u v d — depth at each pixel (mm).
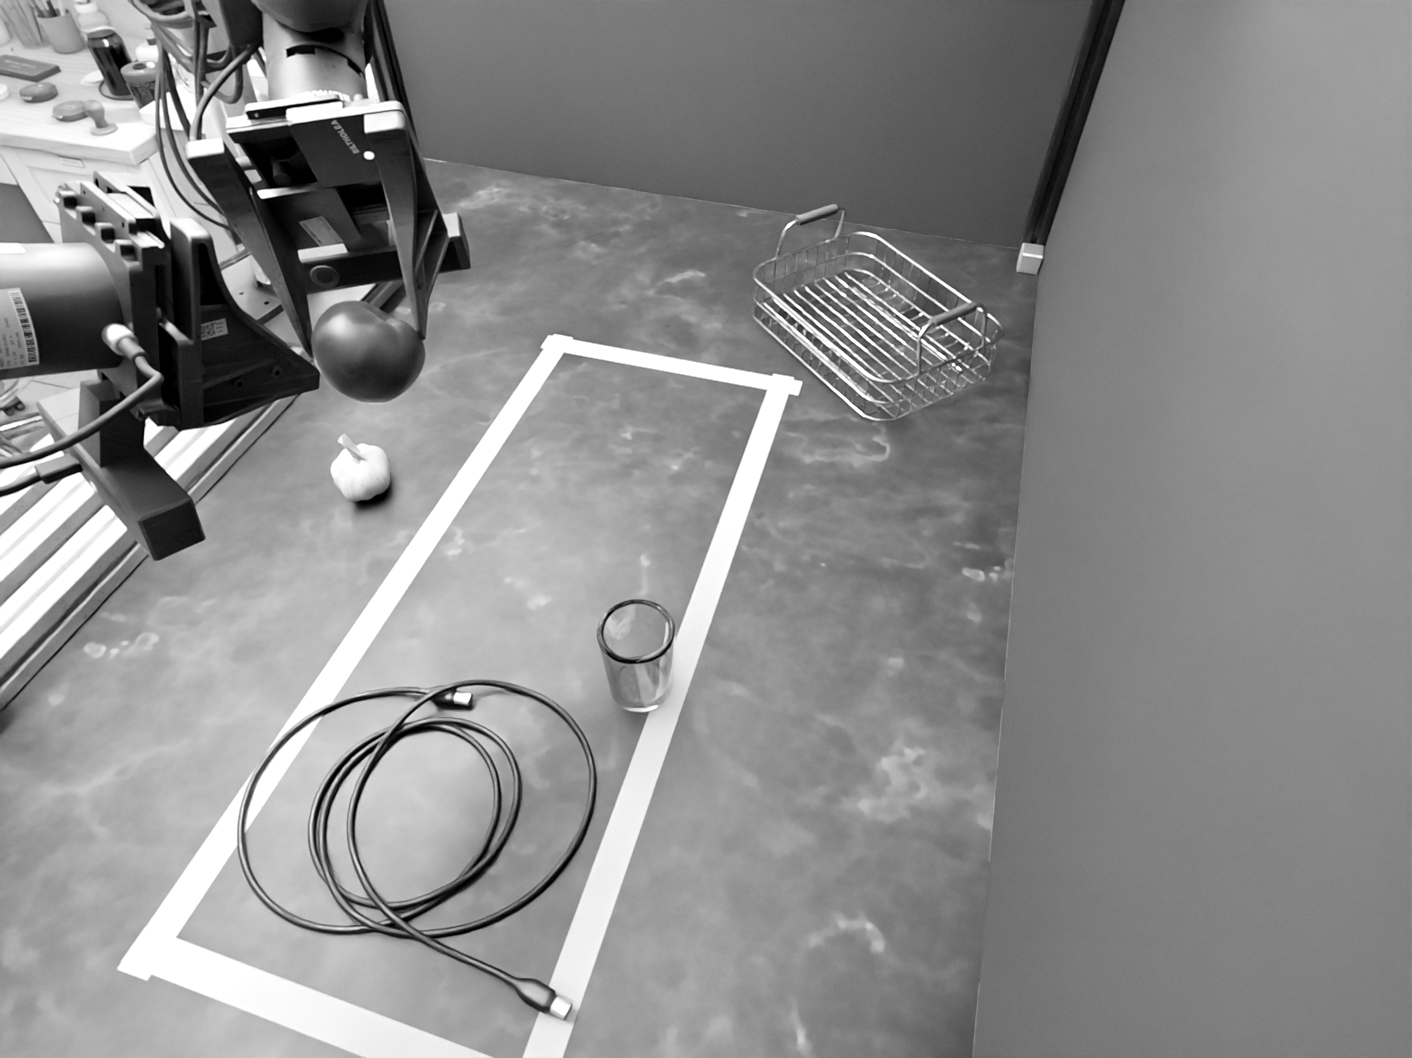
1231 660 310
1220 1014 263
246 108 467
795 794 669
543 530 847
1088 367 681
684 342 1047
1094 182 857
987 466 906
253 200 487
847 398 978
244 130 470
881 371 1010
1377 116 293
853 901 616
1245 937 259
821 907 613
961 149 1114
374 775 679
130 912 611
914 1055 553
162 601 791
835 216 1229
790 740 699
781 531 847
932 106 1087
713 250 1183
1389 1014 192
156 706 719
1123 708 415
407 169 487
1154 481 447
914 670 742
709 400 976
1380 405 251
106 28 1761
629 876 628
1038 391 913
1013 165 1109
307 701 722
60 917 609
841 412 962
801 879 626
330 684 733
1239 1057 247
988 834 648
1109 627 468
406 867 632
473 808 661
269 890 621
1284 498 298
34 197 1839
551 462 910
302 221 533
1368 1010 199
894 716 713
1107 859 390
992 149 1103
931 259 1168
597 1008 571
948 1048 556
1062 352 818
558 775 679
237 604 788
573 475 897
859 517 859
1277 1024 233
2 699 714
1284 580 284
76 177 1775
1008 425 948
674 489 884
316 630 770
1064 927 429
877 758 688
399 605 788
